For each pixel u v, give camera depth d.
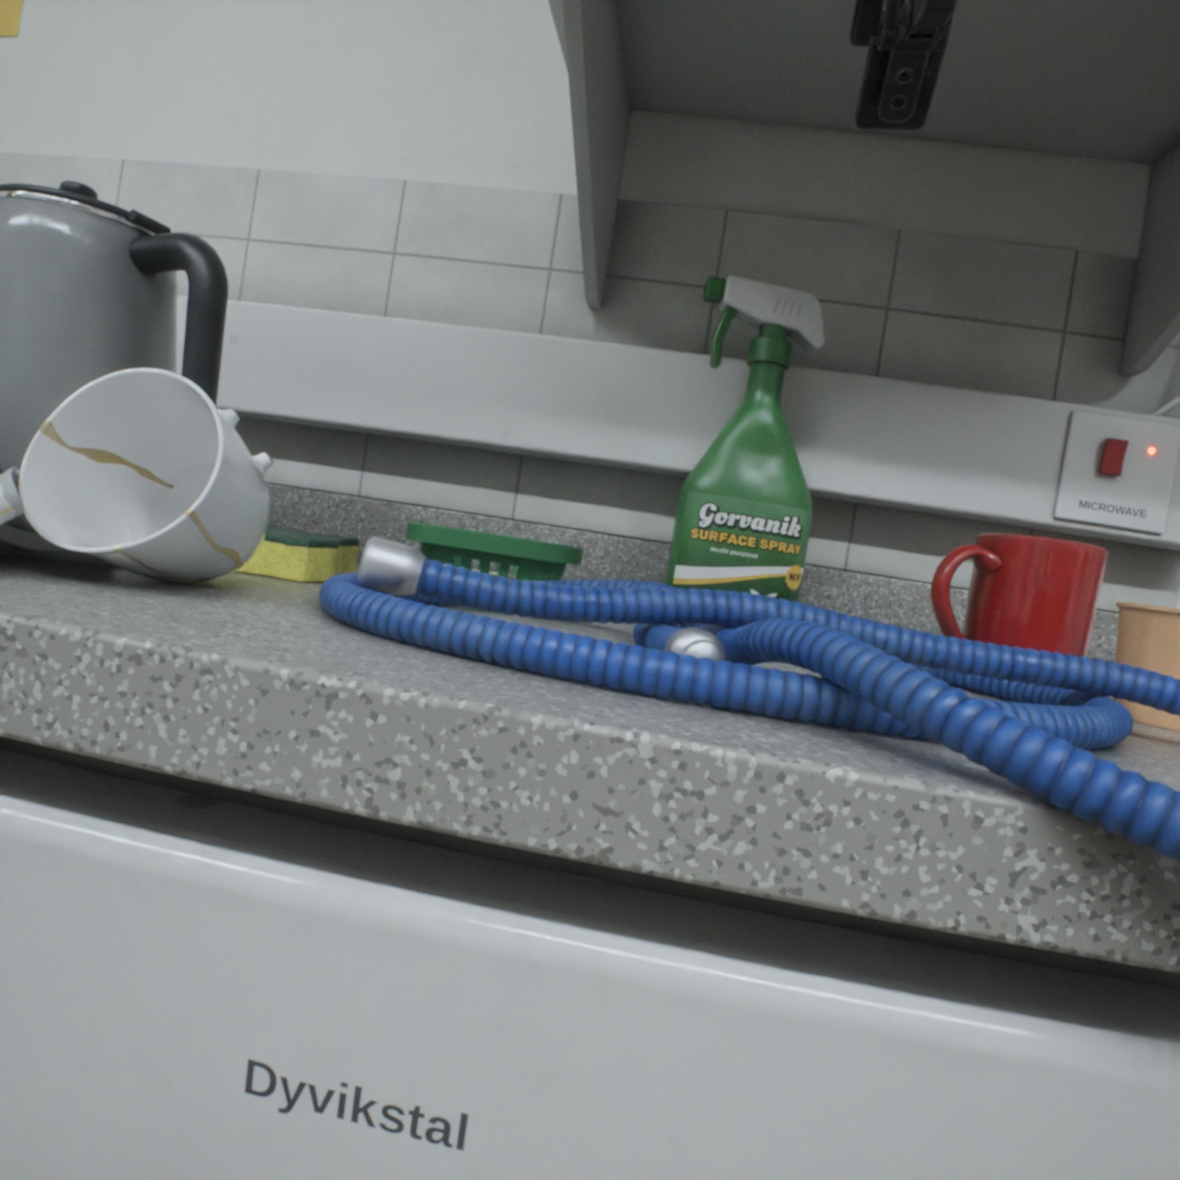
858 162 0.690
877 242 0.684
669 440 0.668
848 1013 0.219
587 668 0.263
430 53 0.736
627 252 0.712
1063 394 0.668
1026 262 0.668
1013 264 0.670
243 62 0.760
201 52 0.766
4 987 0.253
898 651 0.352
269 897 0.240
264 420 0.762
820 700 0.252
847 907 0.203
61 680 0.230
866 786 0.202
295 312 0.707
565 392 0.678
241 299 0.761
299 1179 0.241
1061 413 0.627
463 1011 0.232
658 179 0.713
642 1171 0.227
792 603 0.353
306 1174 0.241
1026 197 0.673
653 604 0.342
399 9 0.738
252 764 0.223
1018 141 0.653
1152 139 0.615
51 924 0.250
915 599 0.682
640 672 0.258
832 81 0.617
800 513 0.608
